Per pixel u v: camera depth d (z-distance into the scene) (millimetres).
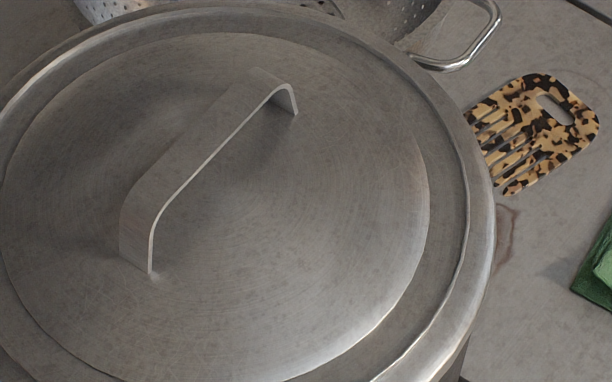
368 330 464
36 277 475
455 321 472
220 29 560
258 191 490
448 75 831
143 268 467
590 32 857
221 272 468
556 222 758
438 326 470
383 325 467
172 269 469
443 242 490
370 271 476
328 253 476
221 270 469
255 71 489
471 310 476
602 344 706
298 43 555
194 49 547
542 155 785
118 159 501
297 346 457
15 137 522
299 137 508
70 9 694
